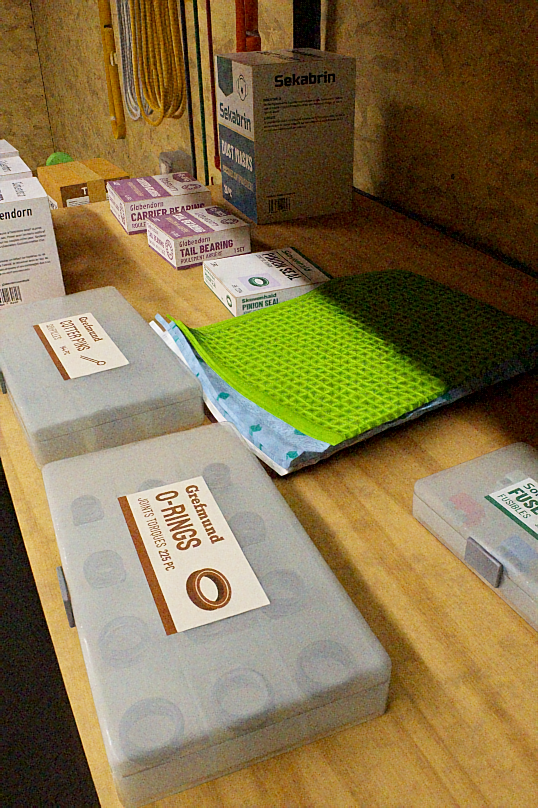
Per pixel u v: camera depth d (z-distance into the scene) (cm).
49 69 326.6
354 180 111.6
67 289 76.9
